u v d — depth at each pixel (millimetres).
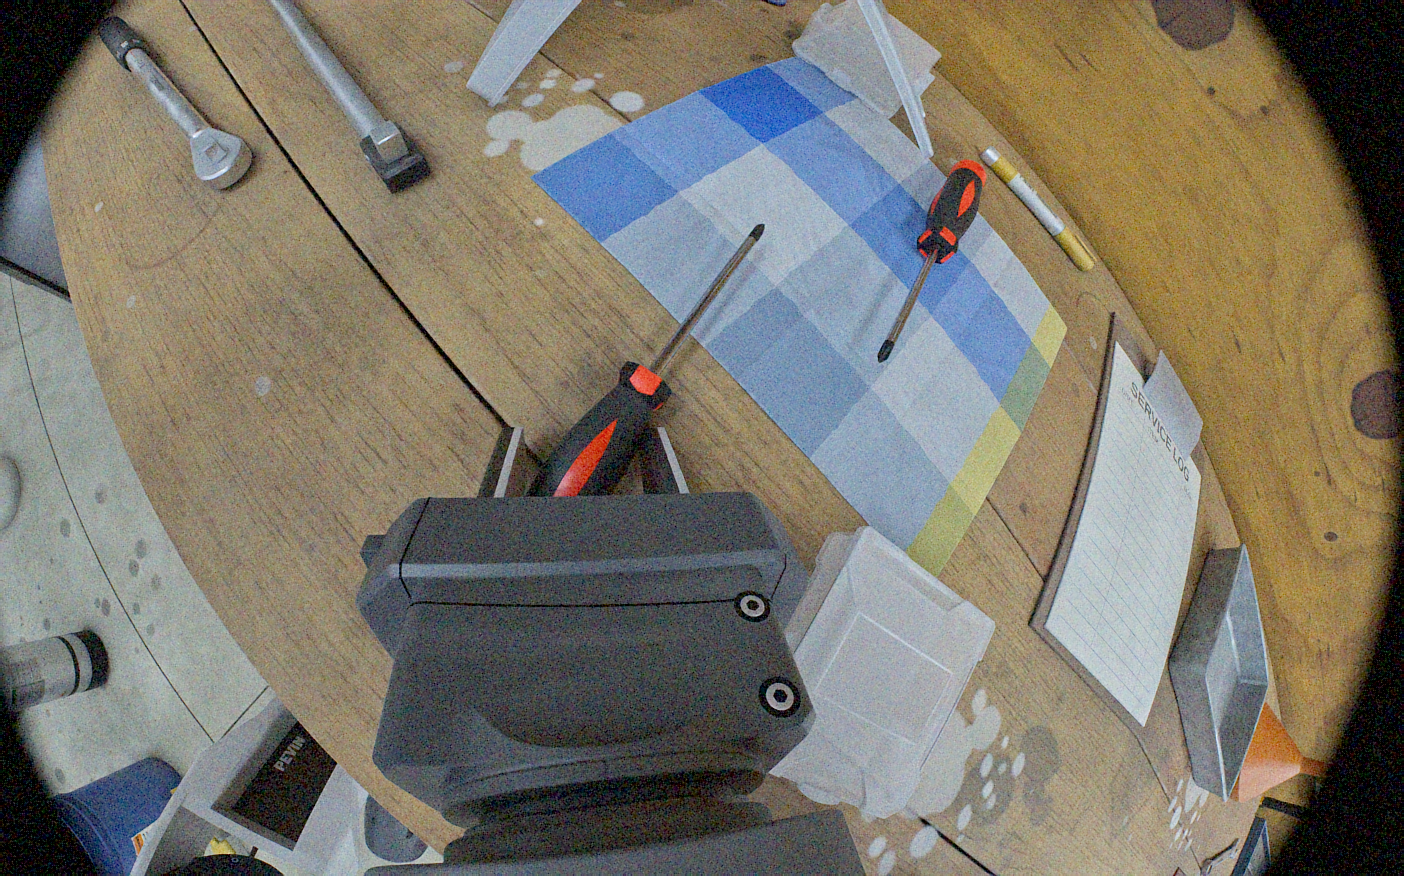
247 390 154
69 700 598
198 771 206
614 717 64
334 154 179
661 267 204
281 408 157
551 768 52
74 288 130
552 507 103
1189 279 255
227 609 137
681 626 83
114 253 140
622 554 94
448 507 97
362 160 182
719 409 199
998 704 207
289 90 178
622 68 226
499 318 185
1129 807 224
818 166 239
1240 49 120
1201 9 124
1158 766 238
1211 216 209
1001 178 288
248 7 178
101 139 141
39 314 719
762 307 212
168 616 759
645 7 242
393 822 551
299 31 167
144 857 139
